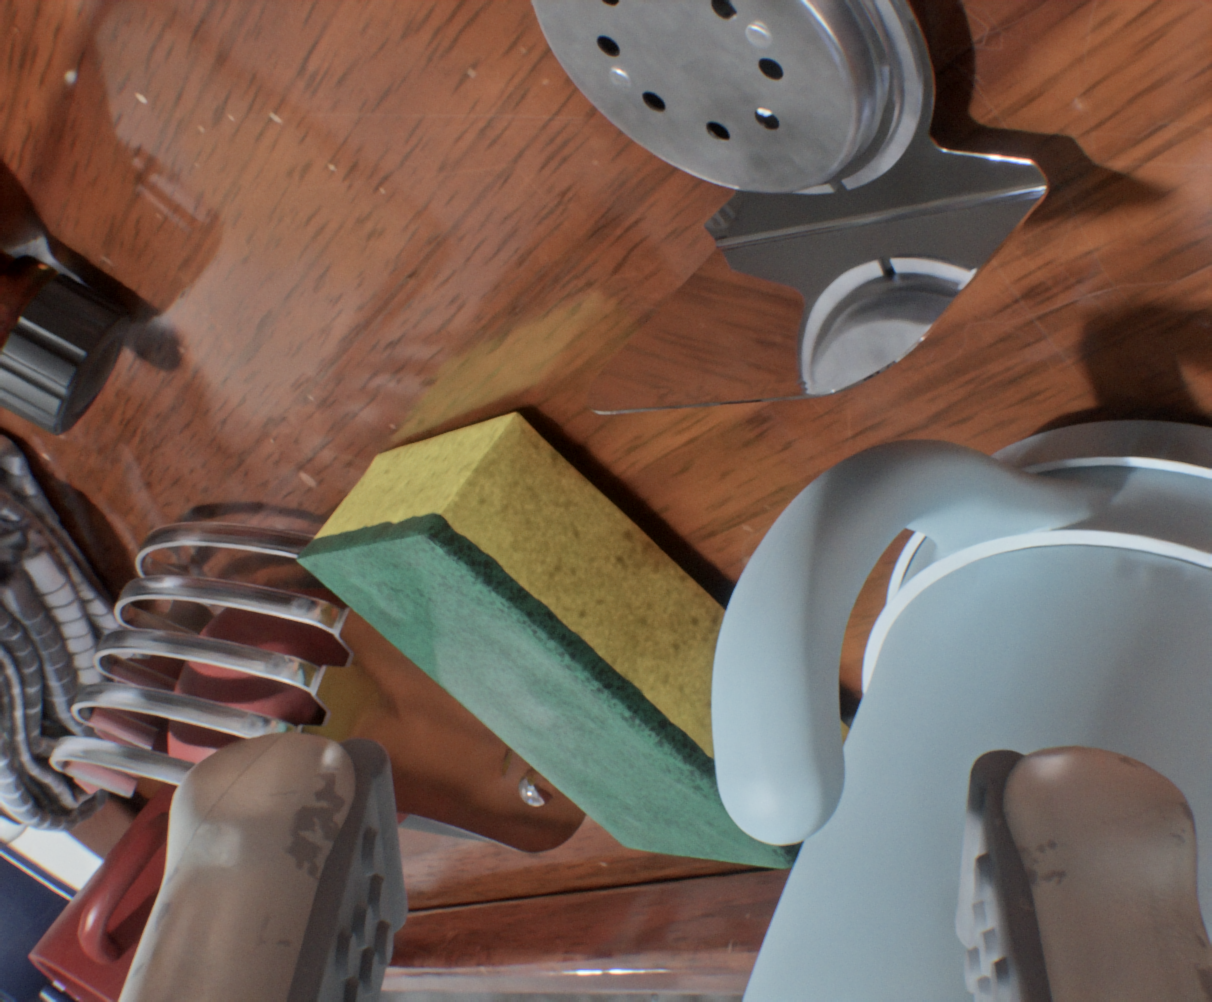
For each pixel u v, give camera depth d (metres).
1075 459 0.263
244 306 0.408
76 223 0.422
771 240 0.273
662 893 0.555
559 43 0.254
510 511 0.367
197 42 0.331
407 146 0.321
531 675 0.387
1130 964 0.113
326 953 0.117
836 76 0.230
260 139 0.346
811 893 0.237
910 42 0.228
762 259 0.269
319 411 0.431
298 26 0.310
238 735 0.474
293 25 0.310
